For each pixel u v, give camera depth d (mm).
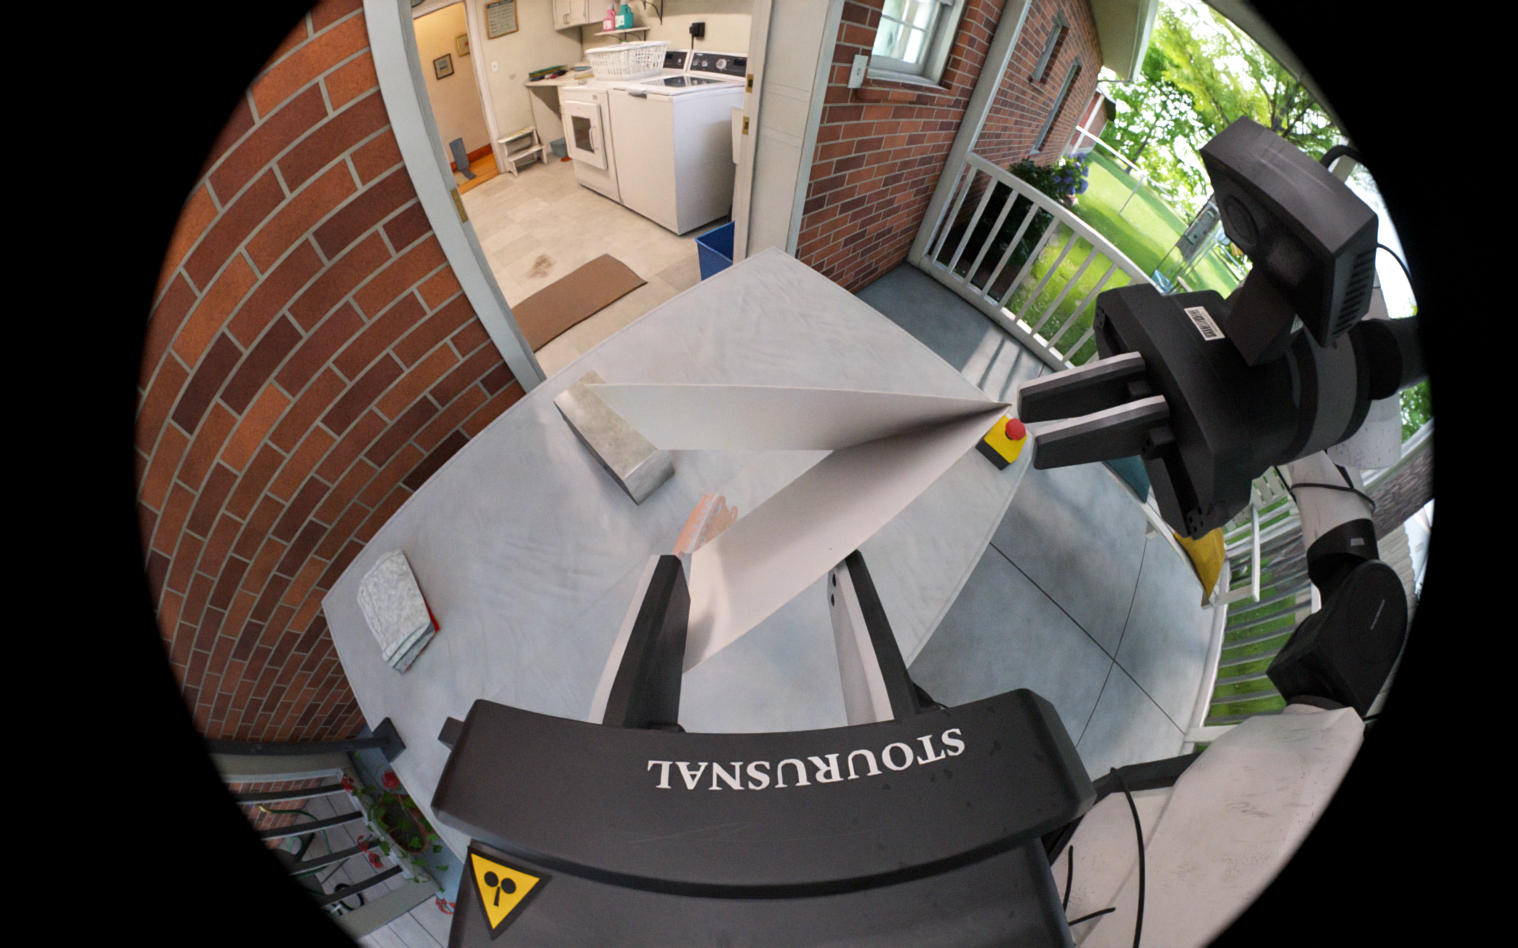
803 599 505
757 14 593
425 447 607
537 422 573
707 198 1997
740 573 141
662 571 98
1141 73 9109
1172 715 1051
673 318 710
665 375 645
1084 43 1491
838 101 818
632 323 694
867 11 561
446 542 455
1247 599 1395
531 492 518
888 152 1199
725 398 107
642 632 76
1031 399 138
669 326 699
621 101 1469
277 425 258
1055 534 1481
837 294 801
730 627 97
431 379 541
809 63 663
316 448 354
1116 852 106
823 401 113
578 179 2354
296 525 343
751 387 95
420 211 335
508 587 448
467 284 489
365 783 524
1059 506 1552
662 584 92
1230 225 58
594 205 2253
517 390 759
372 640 345
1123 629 1285
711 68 1582
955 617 1272
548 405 590
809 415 136
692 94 1341
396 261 351
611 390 92
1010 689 1149
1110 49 1680
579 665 420
